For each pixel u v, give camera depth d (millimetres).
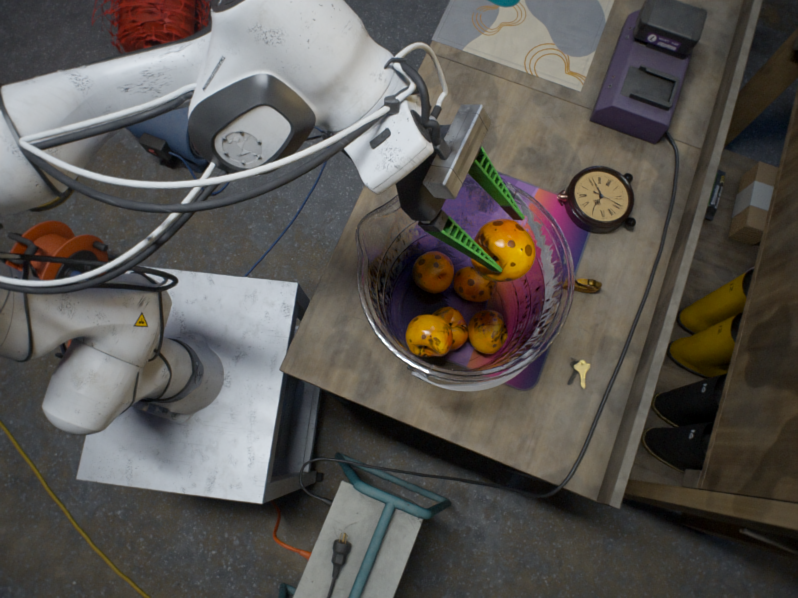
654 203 1133
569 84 1202
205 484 1129
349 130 456
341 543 1148
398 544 1177
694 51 1226
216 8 422
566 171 1150
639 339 1062
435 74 1207
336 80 453
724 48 1229
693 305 1706
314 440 1674
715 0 1263
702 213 1052
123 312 814
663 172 1151
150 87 551
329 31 431
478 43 1227
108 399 817
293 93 455
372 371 1045
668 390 1743
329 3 431
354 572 1162
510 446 1011
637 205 1132
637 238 1113
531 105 1189
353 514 1192
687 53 1111
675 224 1121
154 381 927
